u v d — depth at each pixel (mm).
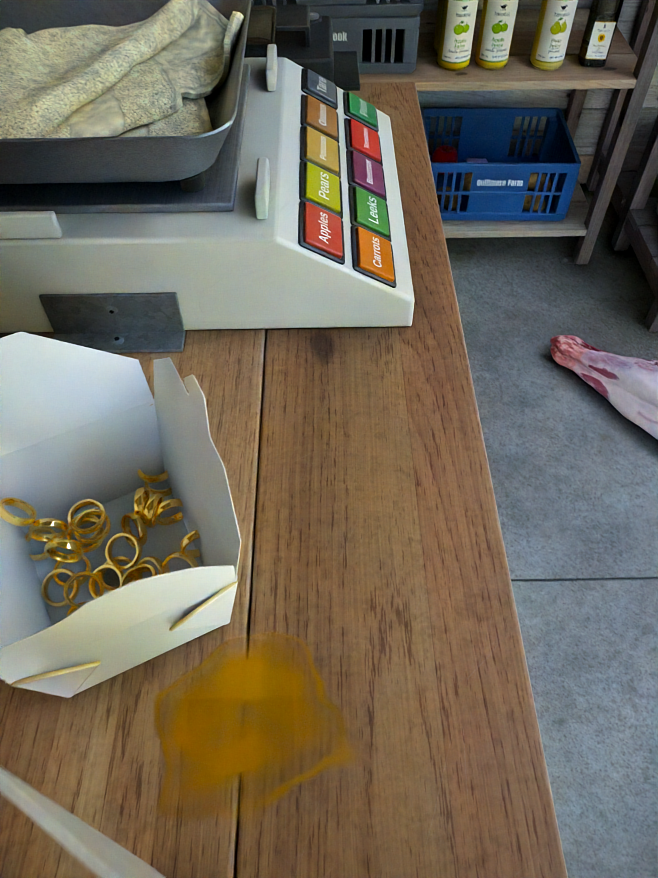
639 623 1335
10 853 327
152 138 432
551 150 2025
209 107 541
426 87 1597
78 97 490
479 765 349
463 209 1955
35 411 384
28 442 391
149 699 370
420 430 480
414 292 569
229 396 501
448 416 488
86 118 493
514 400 1683
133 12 592
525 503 1503
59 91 479
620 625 1333
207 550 389
